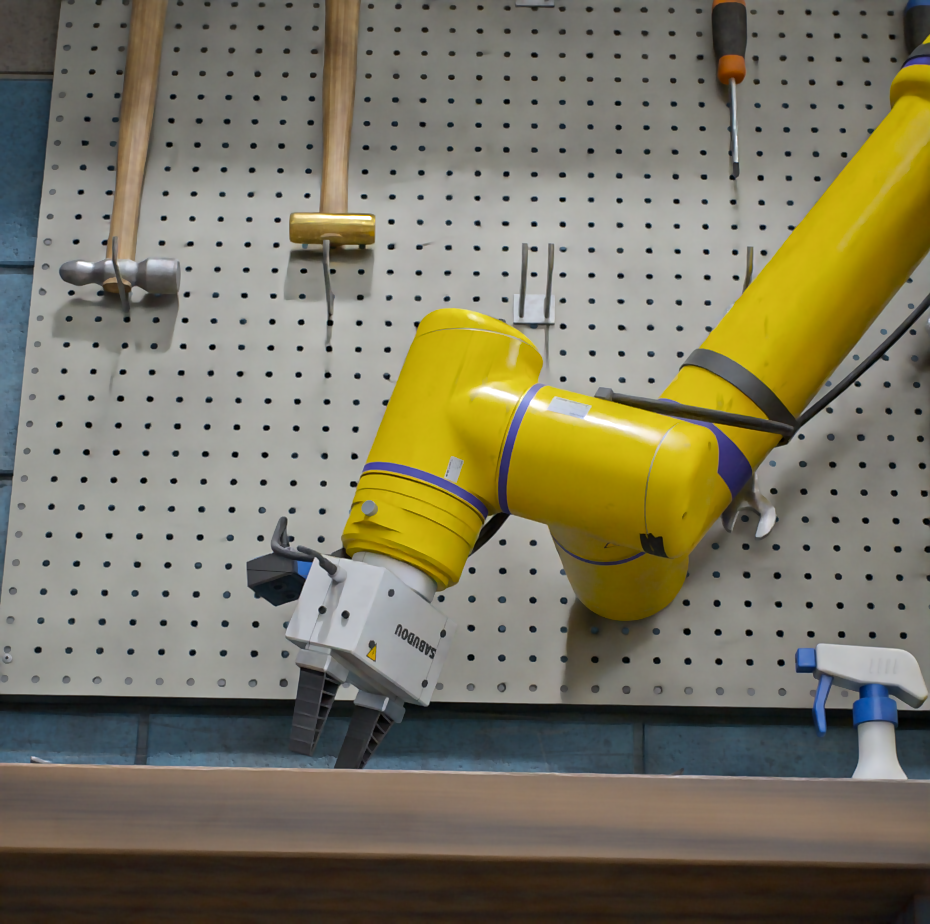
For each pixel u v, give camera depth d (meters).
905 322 1.813
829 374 1.822
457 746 1.840
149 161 2.030
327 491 1.904
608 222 2.005
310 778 1.102
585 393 1.939
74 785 1.101
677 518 1.608
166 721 1.849
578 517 1.640
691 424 1.639
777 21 2.087
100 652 1.873
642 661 1.844
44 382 1.945
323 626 1.614
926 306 1.817
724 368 1.784
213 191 2.018
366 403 1.936
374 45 2.078
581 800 1.098
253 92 2.059
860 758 1.688
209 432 1.926
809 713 1.842
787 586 1.869
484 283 1.981
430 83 2.062
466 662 1.844
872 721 1.690
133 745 1.842
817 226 1.825
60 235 2.001
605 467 1.617
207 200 2.014
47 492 1.904
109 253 1.962
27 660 1.846
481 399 1.657
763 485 1.905
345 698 1.833
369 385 1.943
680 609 1.862
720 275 1.984
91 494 1.903
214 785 1.101
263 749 1.839
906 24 2.064
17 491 1.905
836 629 1.855
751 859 1.086
